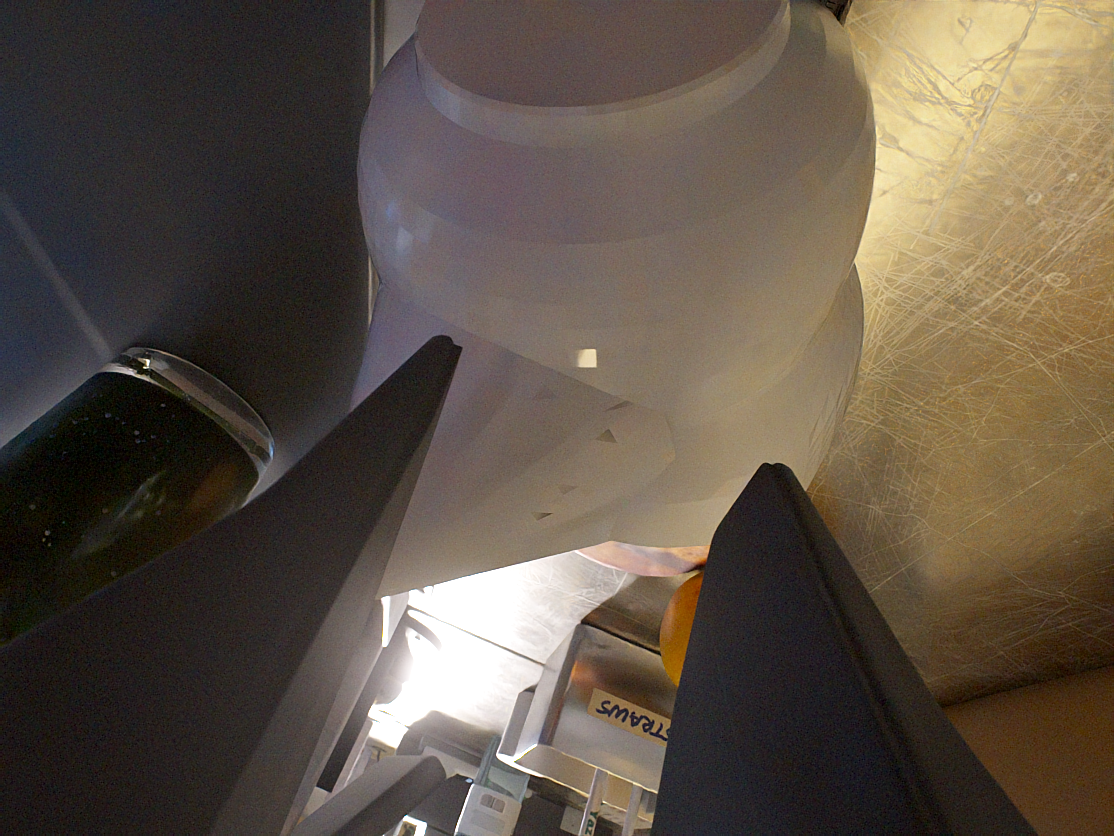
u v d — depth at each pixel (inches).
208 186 5.95
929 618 10.81
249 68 4.81
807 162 2.89
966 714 12.41
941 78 4.94
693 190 2.78
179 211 6.36
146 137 5.73
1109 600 8.94
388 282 3.60
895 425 7.80
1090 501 7.69
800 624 2.01
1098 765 9.67
